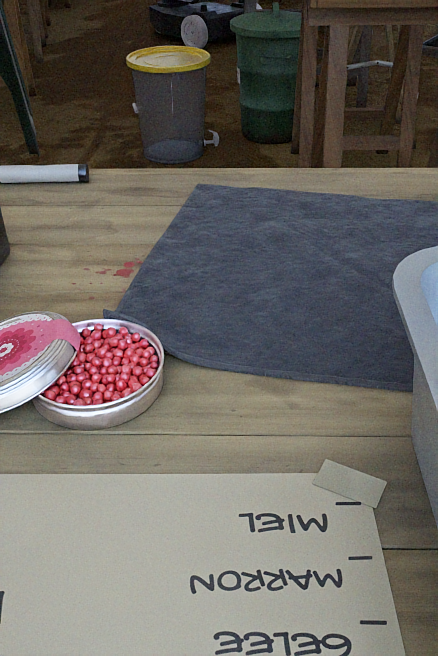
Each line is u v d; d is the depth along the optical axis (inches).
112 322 16.96
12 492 13.41
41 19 161.01
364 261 20.41
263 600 11.41
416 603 11.36
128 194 24.96
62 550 12.28
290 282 19.55
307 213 23.22
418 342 10.90
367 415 15.12
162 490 13.40
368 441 14.45
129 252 21.36
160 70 93.72
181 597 11.47
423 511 12.92
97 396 14.75
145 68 94.24
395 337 17.25
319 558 12.07
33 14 150.05
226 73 144.52
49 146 110.48
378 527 12.63
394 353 16.74
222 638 10.87
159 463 14.02
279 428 14.82
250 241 21.59
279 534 12.50
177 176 26.26
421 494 13.26
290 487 13.42
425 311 11.62
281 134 108.54
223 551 12.22
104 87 137.29
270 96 104.37
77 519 12.85
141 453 14.26
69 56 158.16
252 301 18.79
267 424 14.93
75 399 14.77
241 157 105.44
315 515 12.84
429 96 129.49
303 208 23.50
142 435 14.69
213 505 13.08
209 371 16.46
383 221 22.57
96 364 15.72
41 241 22.03
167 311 18.42
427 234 21.74
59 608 11.34
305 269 20.11
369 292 19.01
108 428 14.89
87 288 19.65
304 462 13.99
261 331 17.63
